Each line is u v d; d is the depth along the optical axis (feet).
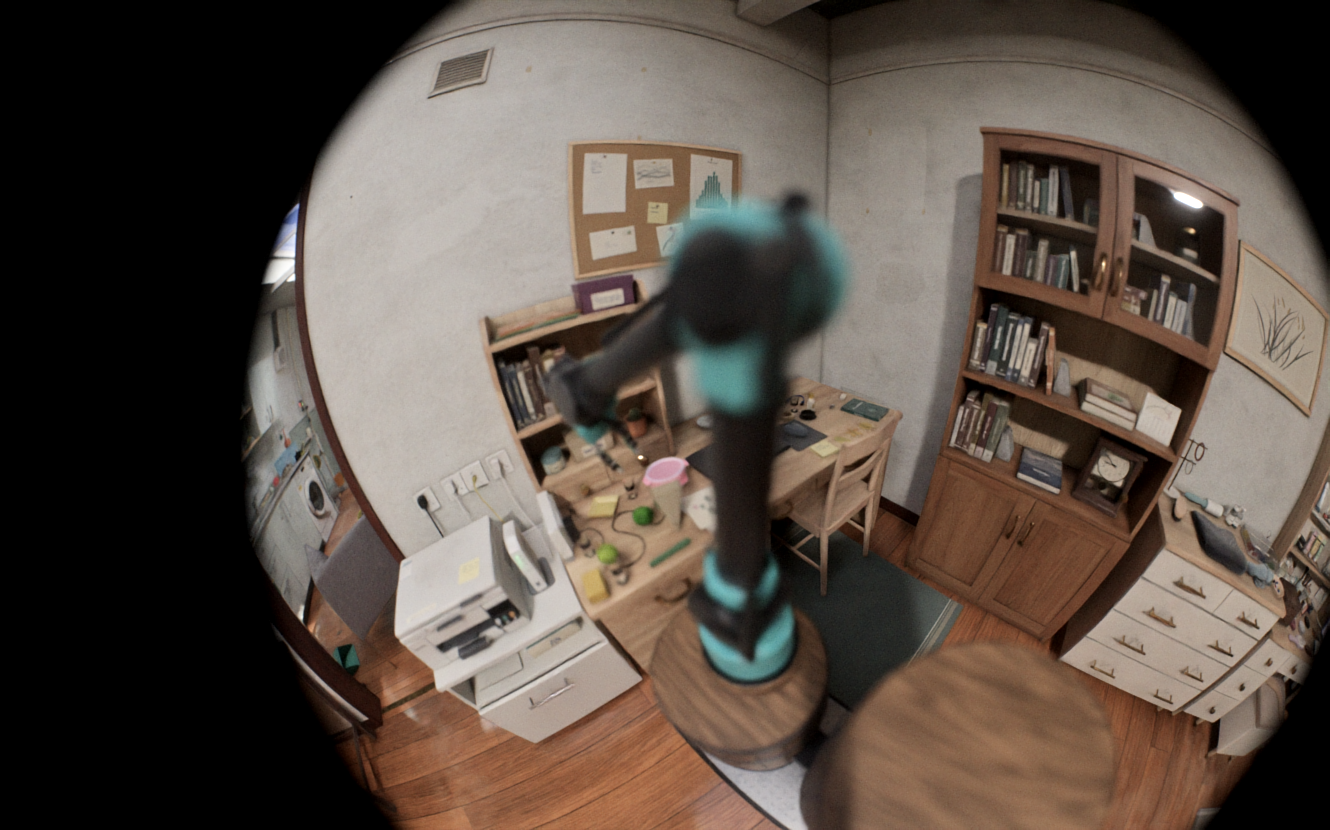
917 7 1.870
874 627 4.362
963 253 3.764
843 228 4.834
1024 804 0.478
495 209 1.770
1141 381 2.633
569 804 1.706
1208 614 1.428
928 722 0.833
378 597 2.025
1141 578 2.175
